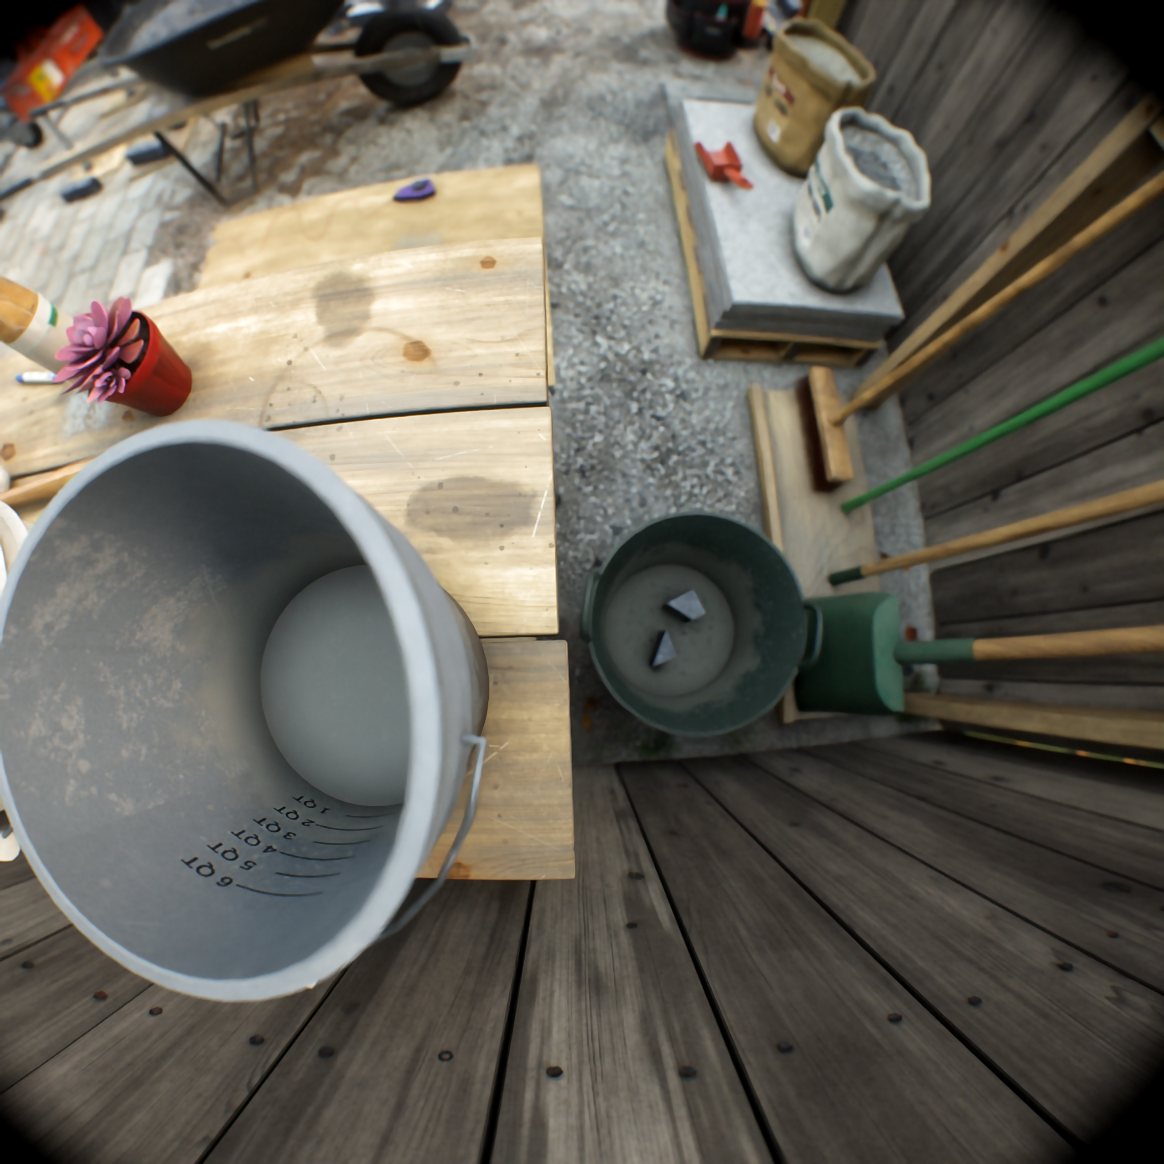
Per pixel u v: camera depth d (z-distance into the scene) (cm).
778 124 99.1
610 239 135.5
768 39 147.6
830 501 122.2
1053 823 44.8
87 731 22.3
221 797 29.9
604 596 106.8
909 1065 19.2
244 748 35.5
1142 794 44.0
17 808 16.4
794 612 93.4
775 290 105.7
